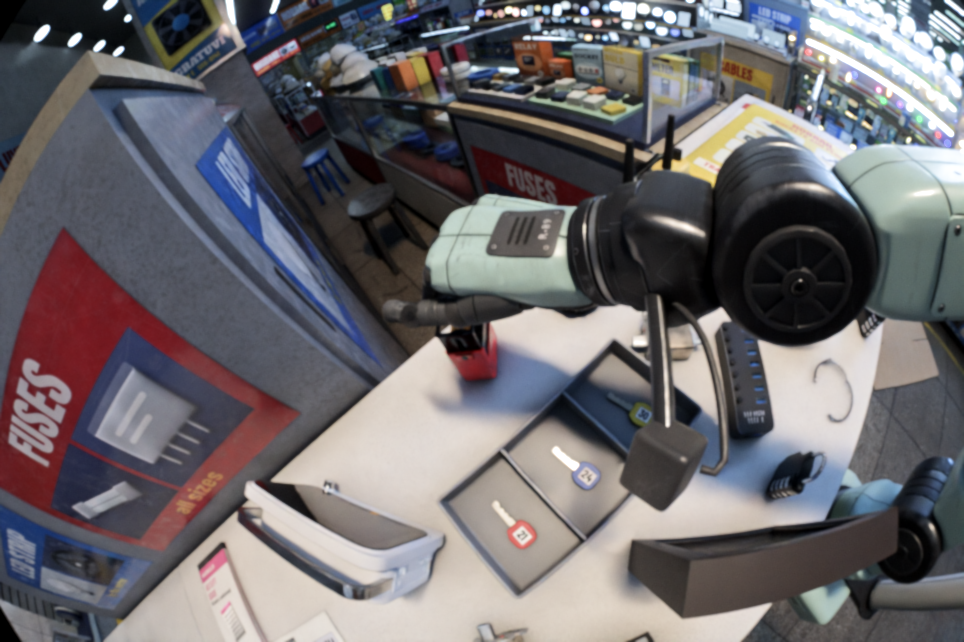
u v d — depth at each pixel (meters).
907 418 0.643
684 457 0.085
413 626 0.226
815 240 0.067
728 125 0.546
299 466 0.349
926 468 0.098
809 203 0.063
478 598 0.236
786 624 0.503
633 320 0.358
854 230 0.056
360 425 0.365
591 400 0.318
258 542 0.296
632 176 0.276
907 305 0.051
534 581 0.232
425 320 0.213
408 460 0.329
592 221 0.142
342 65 1.615
